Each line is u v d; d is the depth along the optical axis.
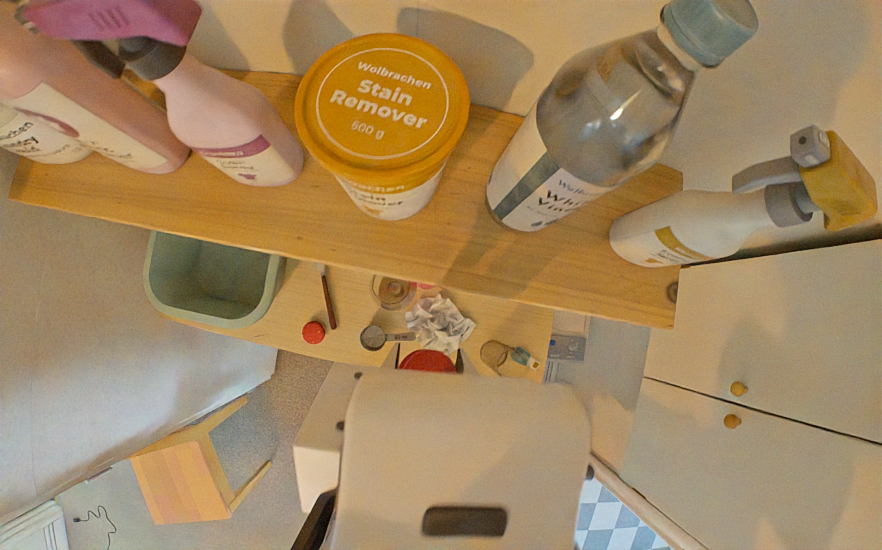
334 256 0.294
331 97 0.175
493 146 0.315
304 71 0.301
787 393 0.354
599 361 1.139
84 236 0.422
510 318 0.711
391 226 0.301
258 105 0.193
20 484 0.287
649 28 0.174
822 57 0.128
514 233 0.310
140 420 0.611
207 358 0.903
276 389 1.500
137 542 1.330
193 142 0.194
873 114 0.139
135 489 1.366
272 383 1.501
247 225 0.289
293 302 0.673
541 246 0.312
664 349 0.662
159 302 0.523
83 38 0.094
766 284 0.431
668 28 0.087
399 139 0.177
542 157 0.174
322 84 0.175
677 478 0.520
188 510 0.992
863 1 0.079
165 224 0.281
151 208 0.280
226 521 1.412
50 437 0.362
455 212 0.307
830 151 0.099
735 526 0.363
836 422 0.267
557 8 0.183
